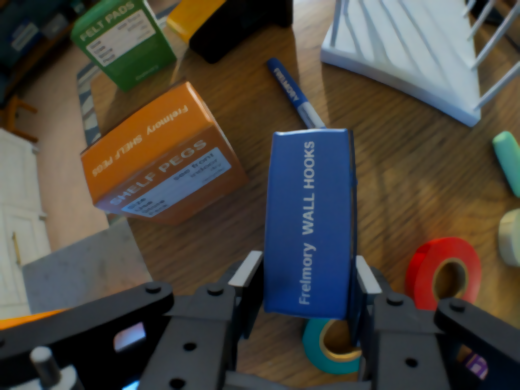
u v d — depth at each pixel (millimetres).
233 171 151
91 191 96
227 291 66
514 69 102
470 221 159
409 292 146
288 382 148
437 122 184
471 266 136
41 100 1344
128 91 231
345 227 80
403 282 157
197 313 53
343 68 207
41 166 1167
